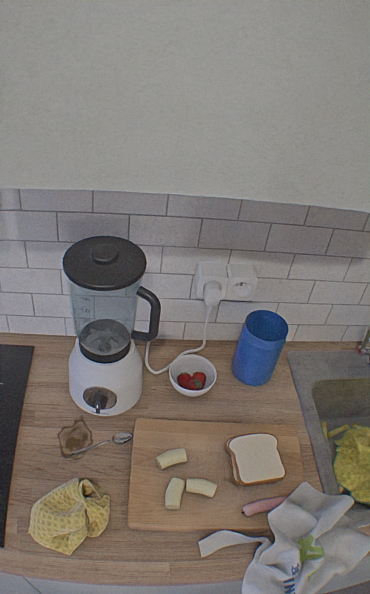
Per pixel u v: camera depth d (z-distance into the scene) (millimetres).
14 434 876
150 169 493
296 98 444
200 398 1016
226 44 403
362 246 989
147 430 911
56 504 754
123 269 750
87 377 880
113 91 430
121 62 410
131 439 914
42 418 924
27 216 885
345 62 415
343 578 1046
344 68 420
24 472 818
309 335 1176
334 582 1072
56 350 1077
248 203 901
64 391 987
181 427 925
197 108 449
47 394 974
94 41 393
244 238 957
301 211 919
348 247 989
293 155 490
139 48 402
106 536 740
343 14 377
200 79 428
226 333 1147
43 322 1083
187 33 394
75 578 662
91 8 369
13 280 991
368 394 1152
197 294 986
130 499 786
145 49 403
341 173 507
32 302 1038
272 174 505
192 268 1002
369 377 1109
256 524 766
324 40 400
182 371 1055
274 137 474
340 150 487
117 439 906
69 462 852
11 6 354
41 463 841
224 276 960
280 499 786
